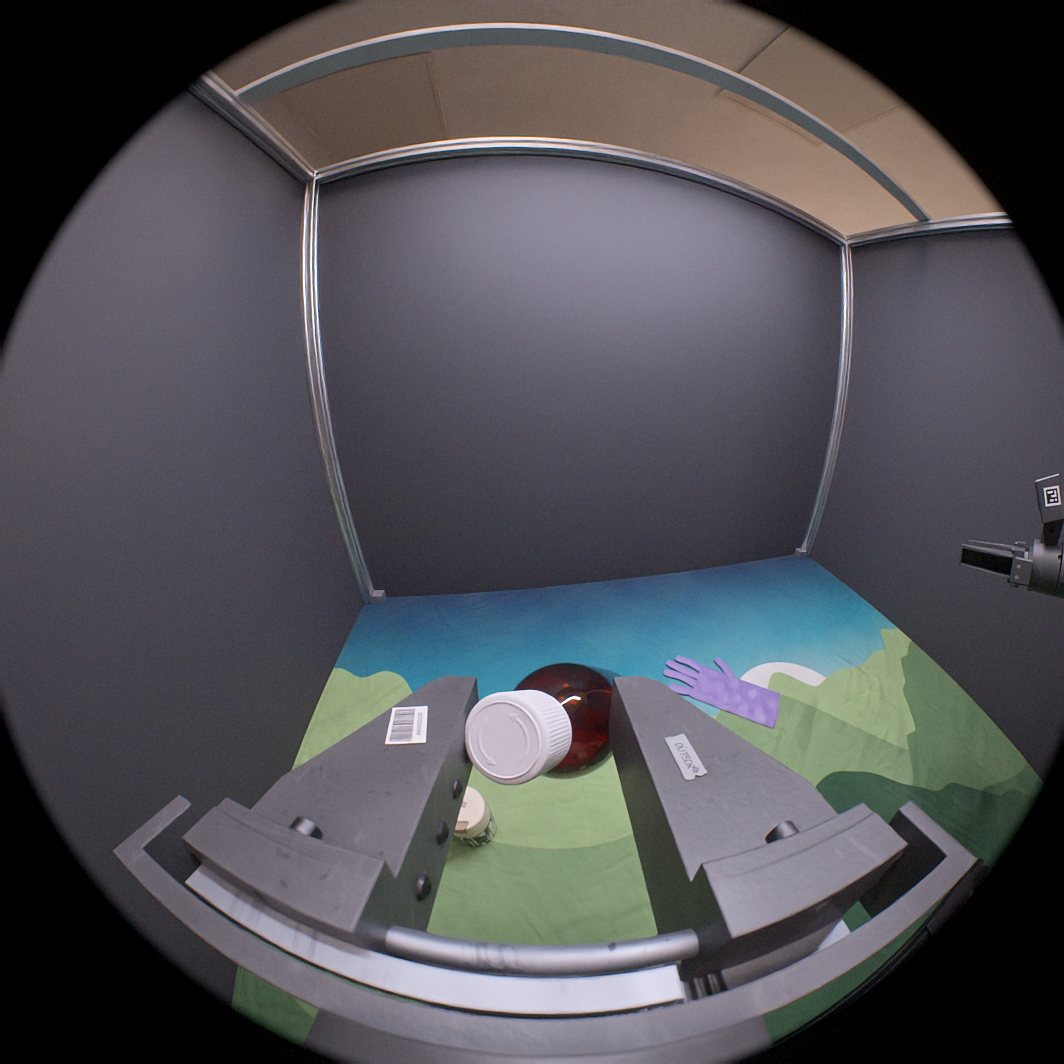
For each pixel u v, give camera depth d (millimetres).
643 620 707
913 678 384
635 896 227
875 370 528
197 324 226
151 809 103
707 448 719
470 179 405
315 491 581
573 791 374
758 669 534
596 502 753
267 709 350
